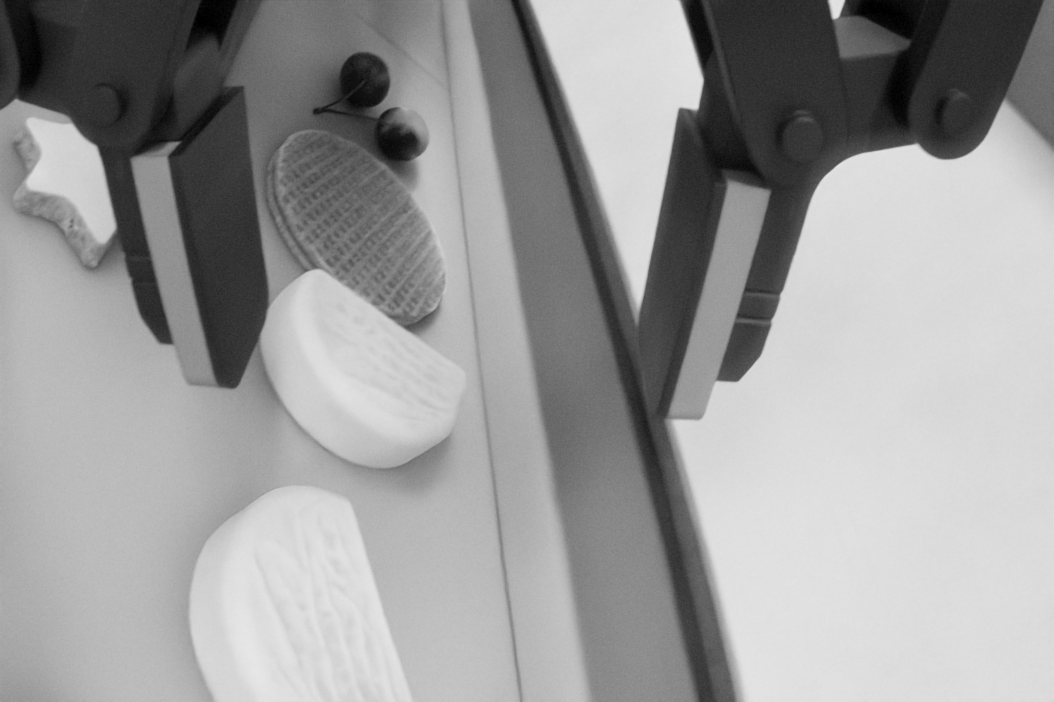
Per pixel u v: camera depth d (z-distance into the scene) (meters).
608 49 0.238
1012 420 0.103
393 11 0.439
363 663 0.147
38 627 0.110
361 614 0.154
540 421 0.257
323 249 0.237
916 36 0.063
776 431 0.136
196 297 0.085
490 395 0.281
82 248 0.161
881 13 0.076
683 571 0.202
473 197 0.356
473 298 0.317
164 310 0.091
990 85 0.062
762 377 0.144
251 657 0.127
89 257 0.161
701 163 0.079
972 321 0.116
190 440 0.166
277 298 0.209
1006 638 0.088
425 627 0.196
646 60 0.220
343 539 0.163
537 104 0.356
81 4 0.069
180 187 0.075
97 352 0.155
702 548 0.139
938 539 0.104
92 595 0.124
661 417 0.097
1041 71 0.184
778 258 0.084
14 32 0.061
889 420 0.120
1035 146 0.117
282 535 0.149
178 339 0.089
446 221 0.340
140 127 0.069
